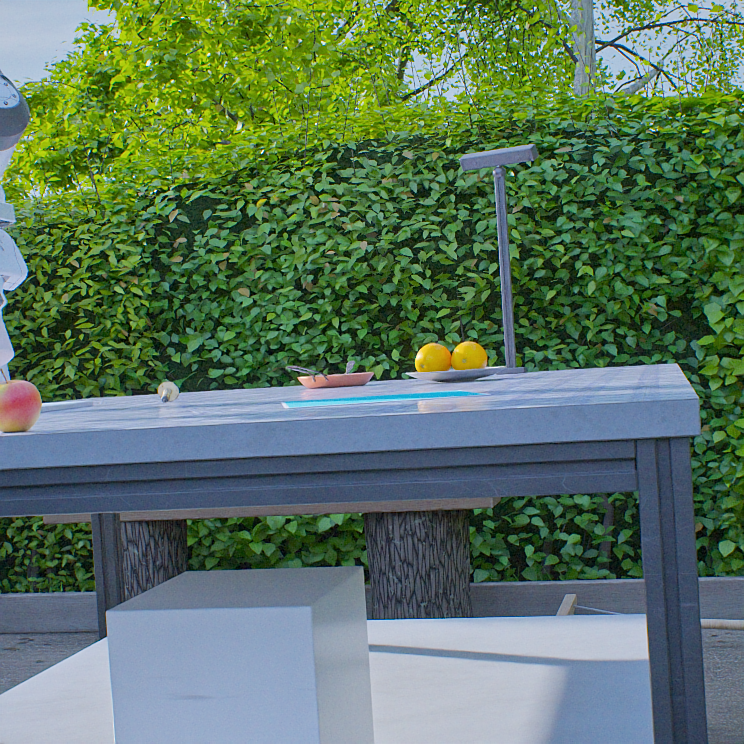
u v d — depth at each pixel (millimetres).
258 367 4531
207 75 8031
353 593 1807
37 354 4657
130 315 4467
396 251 4154
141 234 4462
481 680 2335
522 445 1268
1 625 4270
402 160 4419
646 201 4176
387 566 3682
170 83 8103
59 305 4445
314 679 1597
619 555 4203
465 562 3718
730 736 2699
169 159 4706
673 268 4087
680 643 1255
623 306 4069
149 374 4592
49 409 2167
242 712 1616
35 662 3813
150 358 4459
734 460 4037
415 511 3639
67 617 4218
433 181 4266
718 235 4053
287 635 1602
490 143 4212
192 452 1325
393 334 4221
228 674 1619
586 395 1446
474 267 4172
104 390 4524
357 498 1303
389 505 3627
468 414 1268
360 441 1290
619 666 2372
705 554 4327
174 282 4589
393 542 3663
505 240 2803
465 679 2349
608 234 4069
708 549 4278
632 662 2395
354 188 4339
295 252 4465
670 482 1252
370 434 1288
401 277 4164
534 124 4232
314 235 4425
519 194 4111
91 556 4774
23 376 4673
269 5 8946
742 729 2741
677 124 4103
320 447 1298
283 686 1605
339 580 1764
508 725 2047
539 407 1255
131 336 4510
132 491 1362
